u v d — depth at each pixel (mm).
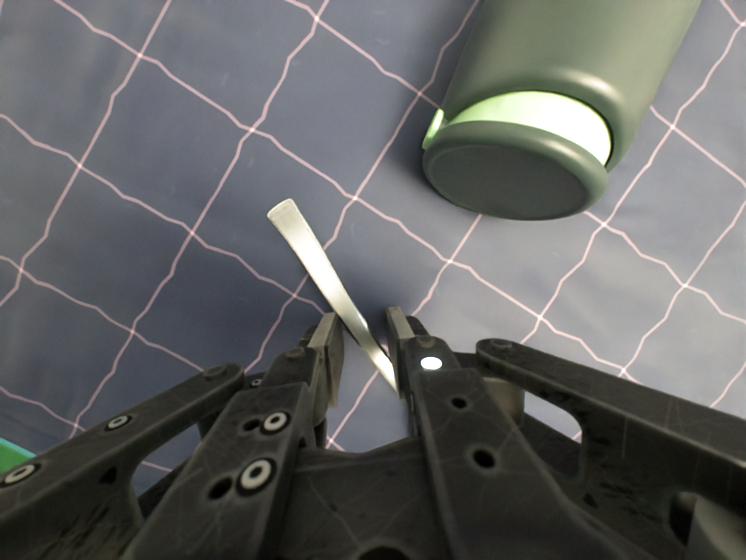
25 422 115
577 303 120
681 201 118
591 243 118
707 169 117
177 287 112
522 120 59
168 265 111
